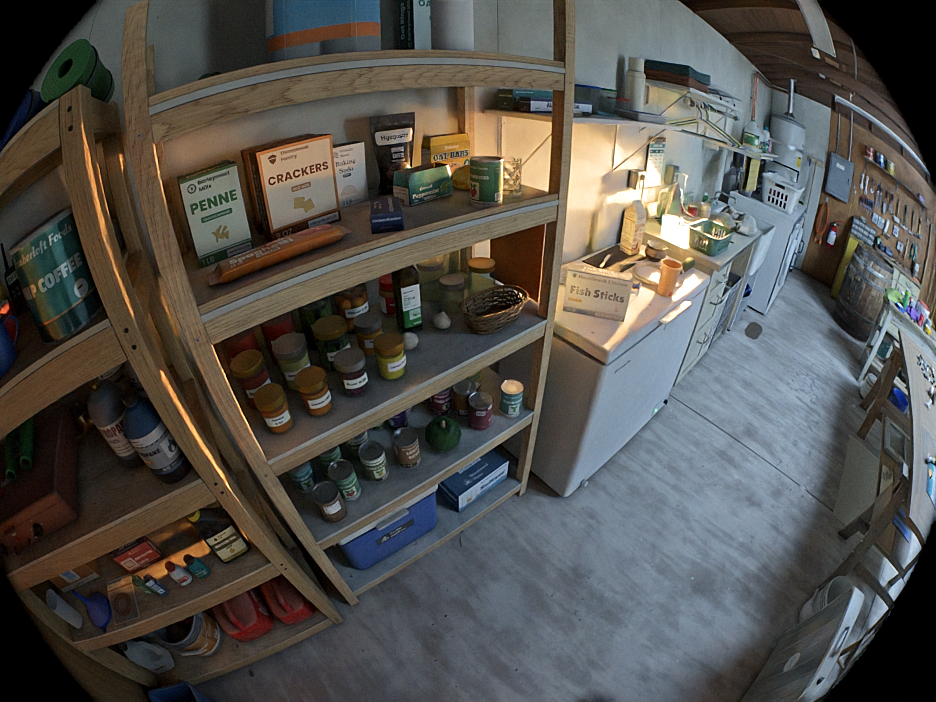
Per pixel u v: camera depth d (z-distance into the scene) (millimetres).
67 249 340
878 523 837
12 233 426
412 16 732
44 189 464
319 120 877
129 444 597
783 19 1205
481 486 1569
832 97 2360
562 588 1376
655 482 1746
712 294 1835
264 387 811
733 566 1316
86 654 485
